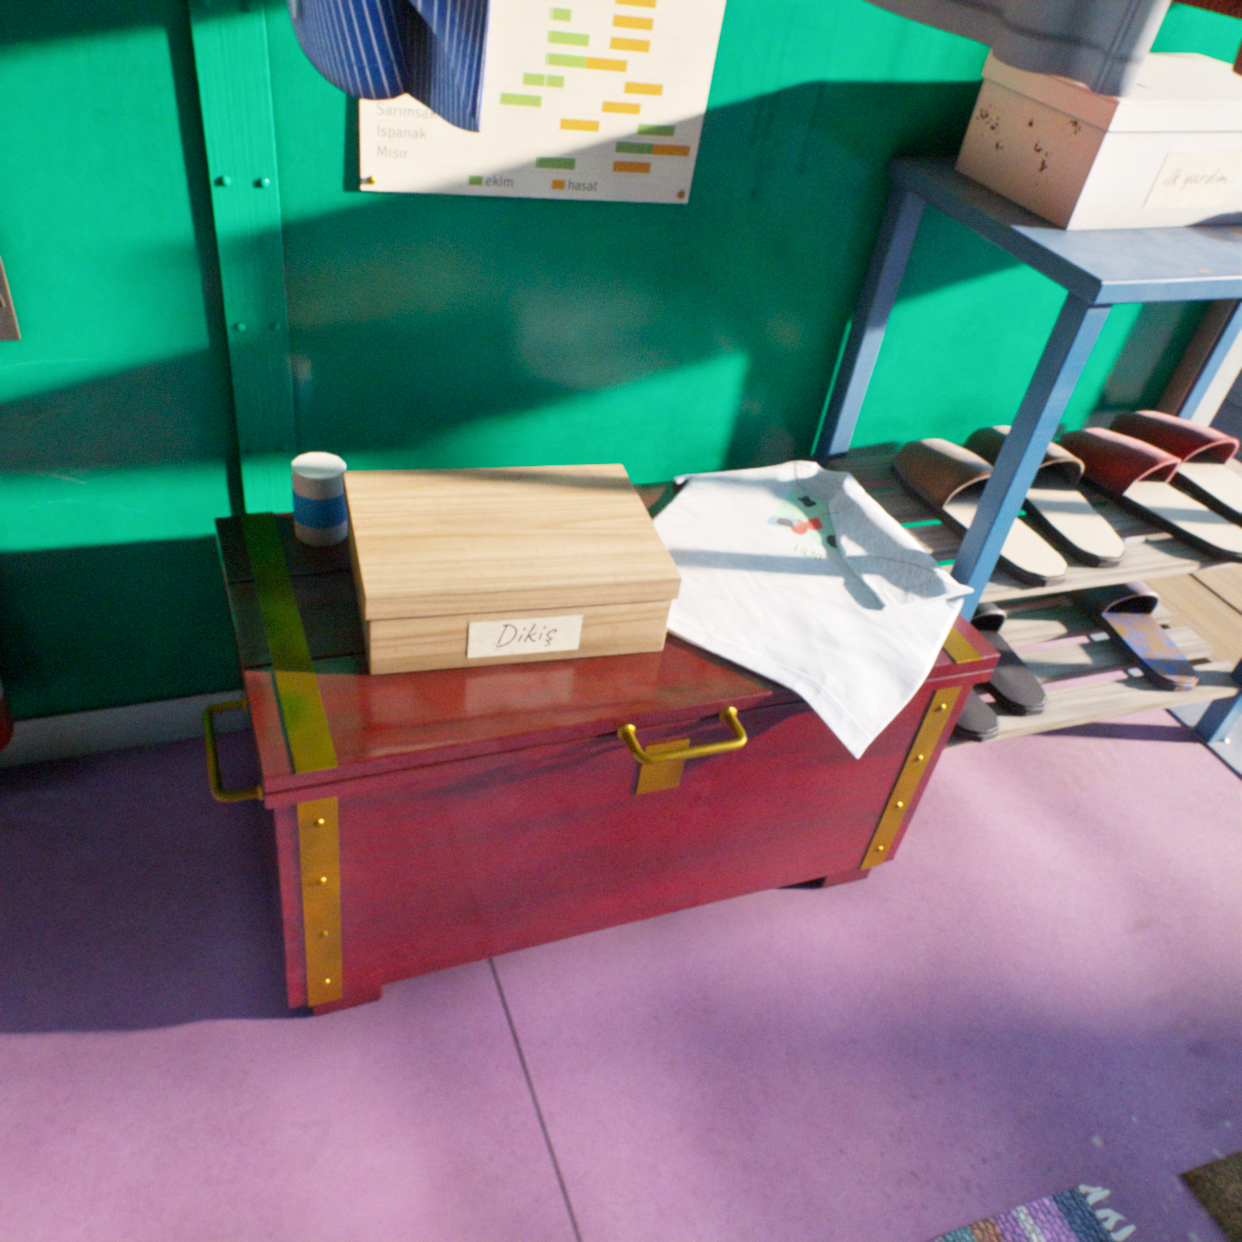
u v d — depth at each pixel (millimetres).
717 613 965
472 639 852
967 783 1328
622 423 1157
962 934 1149
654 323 1094
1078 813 1315
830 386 1228
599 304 1059
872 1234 903
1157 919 1206
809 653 938
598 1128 935
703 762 940
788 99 999
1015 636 1409
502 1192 886
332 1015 980
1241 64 547
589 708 853
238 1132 895
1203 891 1248
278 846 814
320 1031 968
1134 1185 971
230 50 819
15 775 1140
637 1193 900
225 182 869
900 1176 943
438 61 497
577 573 854
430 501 904
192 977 991
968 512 1168
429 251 966
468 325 1024
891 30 995
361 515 874
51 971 980
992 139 1008
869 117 1039
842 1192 925
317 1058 949
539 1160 908
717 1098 971
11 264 861
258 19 813
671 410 1169
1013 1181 956
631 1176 909
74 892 1043
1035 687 1308
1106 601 1437
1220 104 925
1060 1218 936
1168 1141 1007
